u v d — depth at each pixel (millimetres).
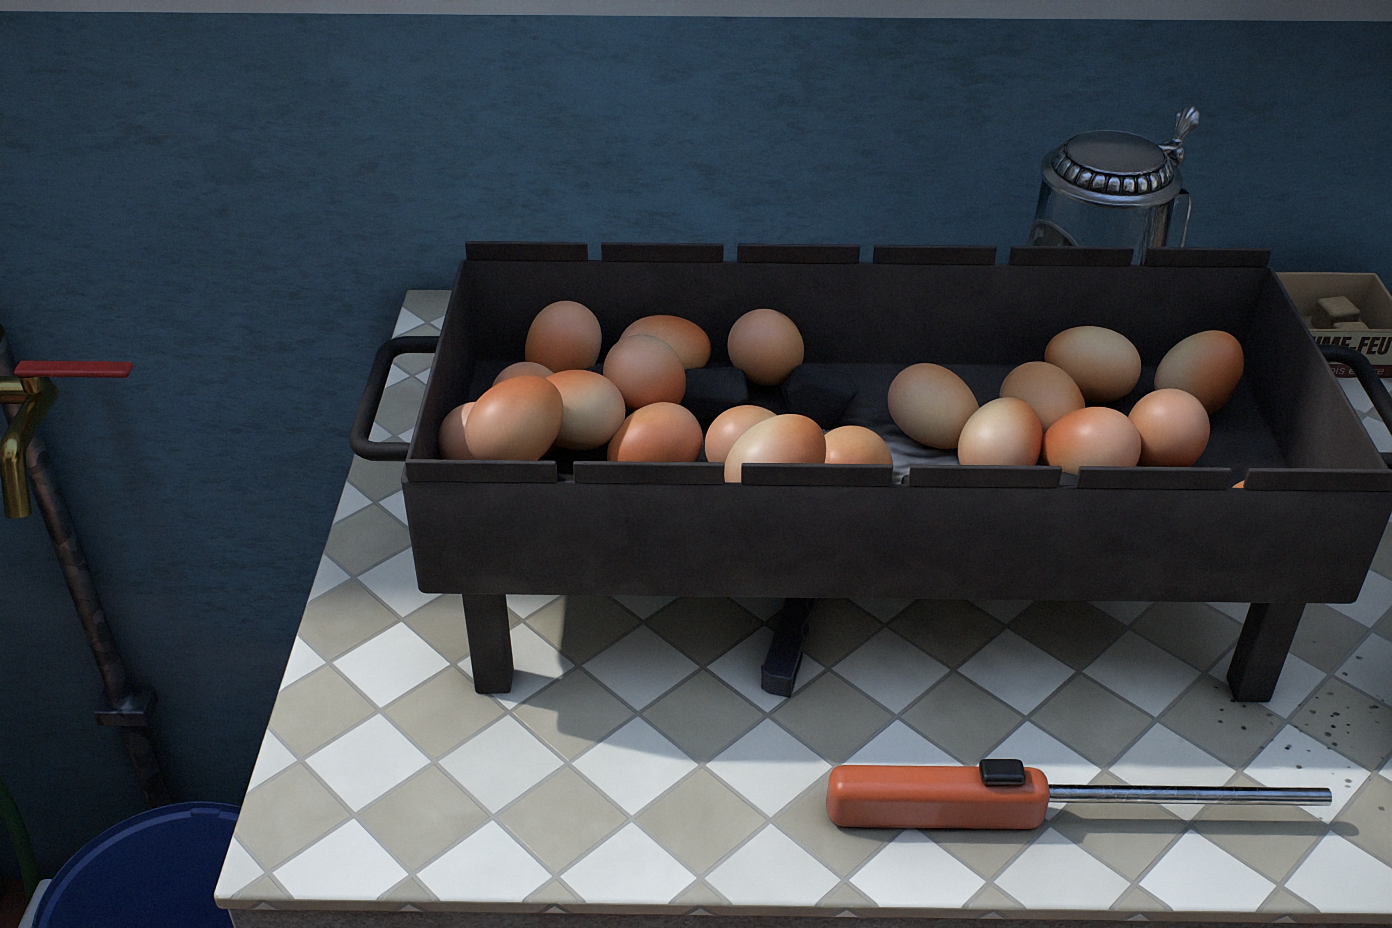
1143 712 793
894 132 1047
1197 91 1024
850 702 798
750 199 1082
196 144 1060
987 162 1060
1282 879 709
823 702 798
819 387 833
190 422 1220
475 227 1100
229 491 1267
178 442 1234
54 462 1249
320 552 1311
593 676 813
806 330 883
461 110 1040
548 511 705
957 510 701
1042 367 821
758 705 796
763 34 1002
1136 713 792
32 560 1322
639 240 1105
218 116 1046
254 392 1200
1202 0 983
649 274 860
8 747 1486
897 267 855
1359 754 770
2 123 1052
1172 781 756
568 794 748
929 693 803
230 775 1509
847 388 840
